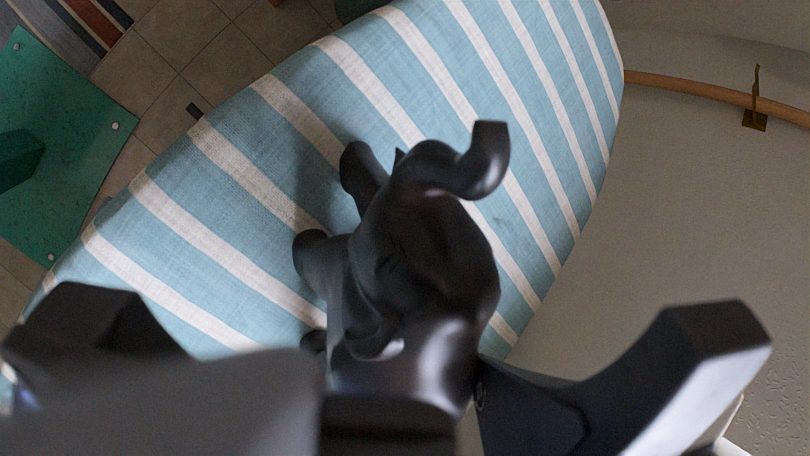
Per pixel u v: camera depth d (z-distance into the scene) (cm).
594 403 5.4
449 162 9.4
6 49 47.7
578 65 24.6
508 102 22.2
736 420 19.8
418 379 11.2
